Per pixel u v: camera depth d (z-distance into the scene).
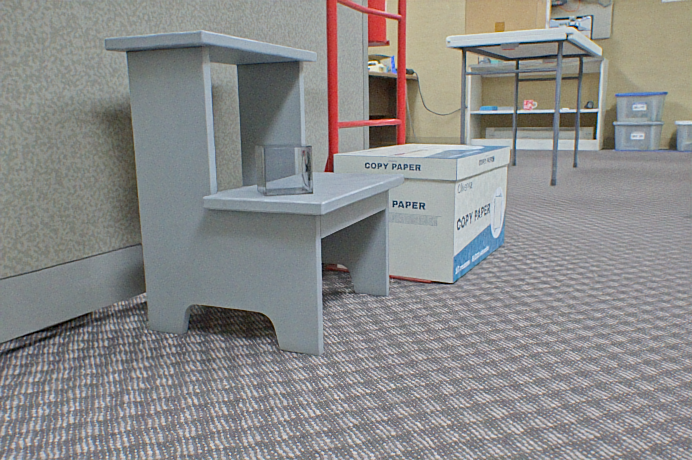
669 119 5.406
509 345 0.979
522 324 1.074
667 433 0.708
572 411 0.763
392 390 0.829
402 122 1.748
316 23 1.670
